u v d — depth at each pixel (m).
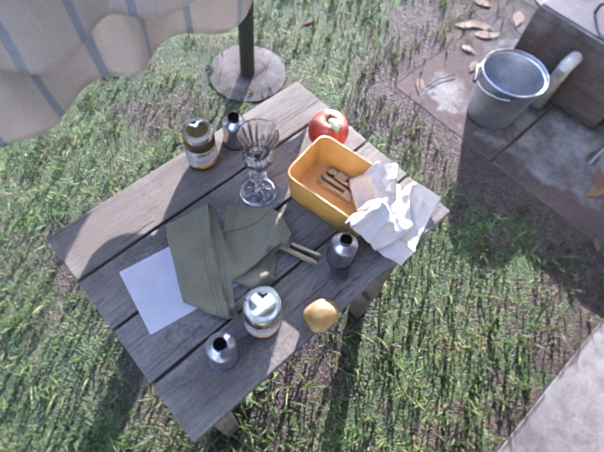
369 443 1.229
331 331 1.368
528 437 1.254
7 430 1.202
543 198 1.632
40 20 0.560
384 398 1.285
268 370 0.706
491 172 1.676
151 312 0.739
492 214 1.590
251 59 1.759
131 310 0.740
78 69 0.747
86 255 0.781
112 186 1.570
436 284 1.456
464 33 2.031
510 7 2.131
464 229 1.556
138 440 1.205
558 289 1.468
